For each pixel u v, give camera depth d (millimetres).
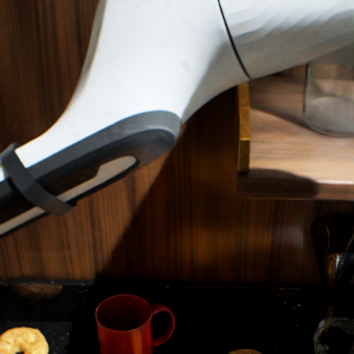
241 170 768
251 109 870
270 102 885
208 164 1027
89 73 467
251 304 1189
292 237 1116
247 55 467
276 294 1176
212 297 1178
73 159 475
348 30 464
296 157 798
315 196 780
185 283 1165
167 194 1060
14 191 484
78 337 1185
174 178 1042
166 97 473
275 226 1102
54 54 909
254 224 1099
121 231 1102
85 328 1200
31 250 1121
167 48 455
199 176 1040
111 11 459
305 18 448
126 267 1148
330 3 443
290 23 450
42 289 1159
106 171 500
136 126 471
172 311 1196
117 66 460
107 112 467
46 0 860
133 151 485
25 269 1146
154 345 1155
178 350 1175
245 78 494
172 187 1052
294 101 890
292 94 902
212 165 1029
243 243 1122
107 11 460
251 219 1092
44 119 972
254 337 1202
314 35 460
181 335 1198
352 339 1209
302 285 1174
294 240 1120
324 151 810
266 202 1072
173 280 1168
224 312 1200
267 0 440
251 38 456
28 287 1155
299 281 1174
